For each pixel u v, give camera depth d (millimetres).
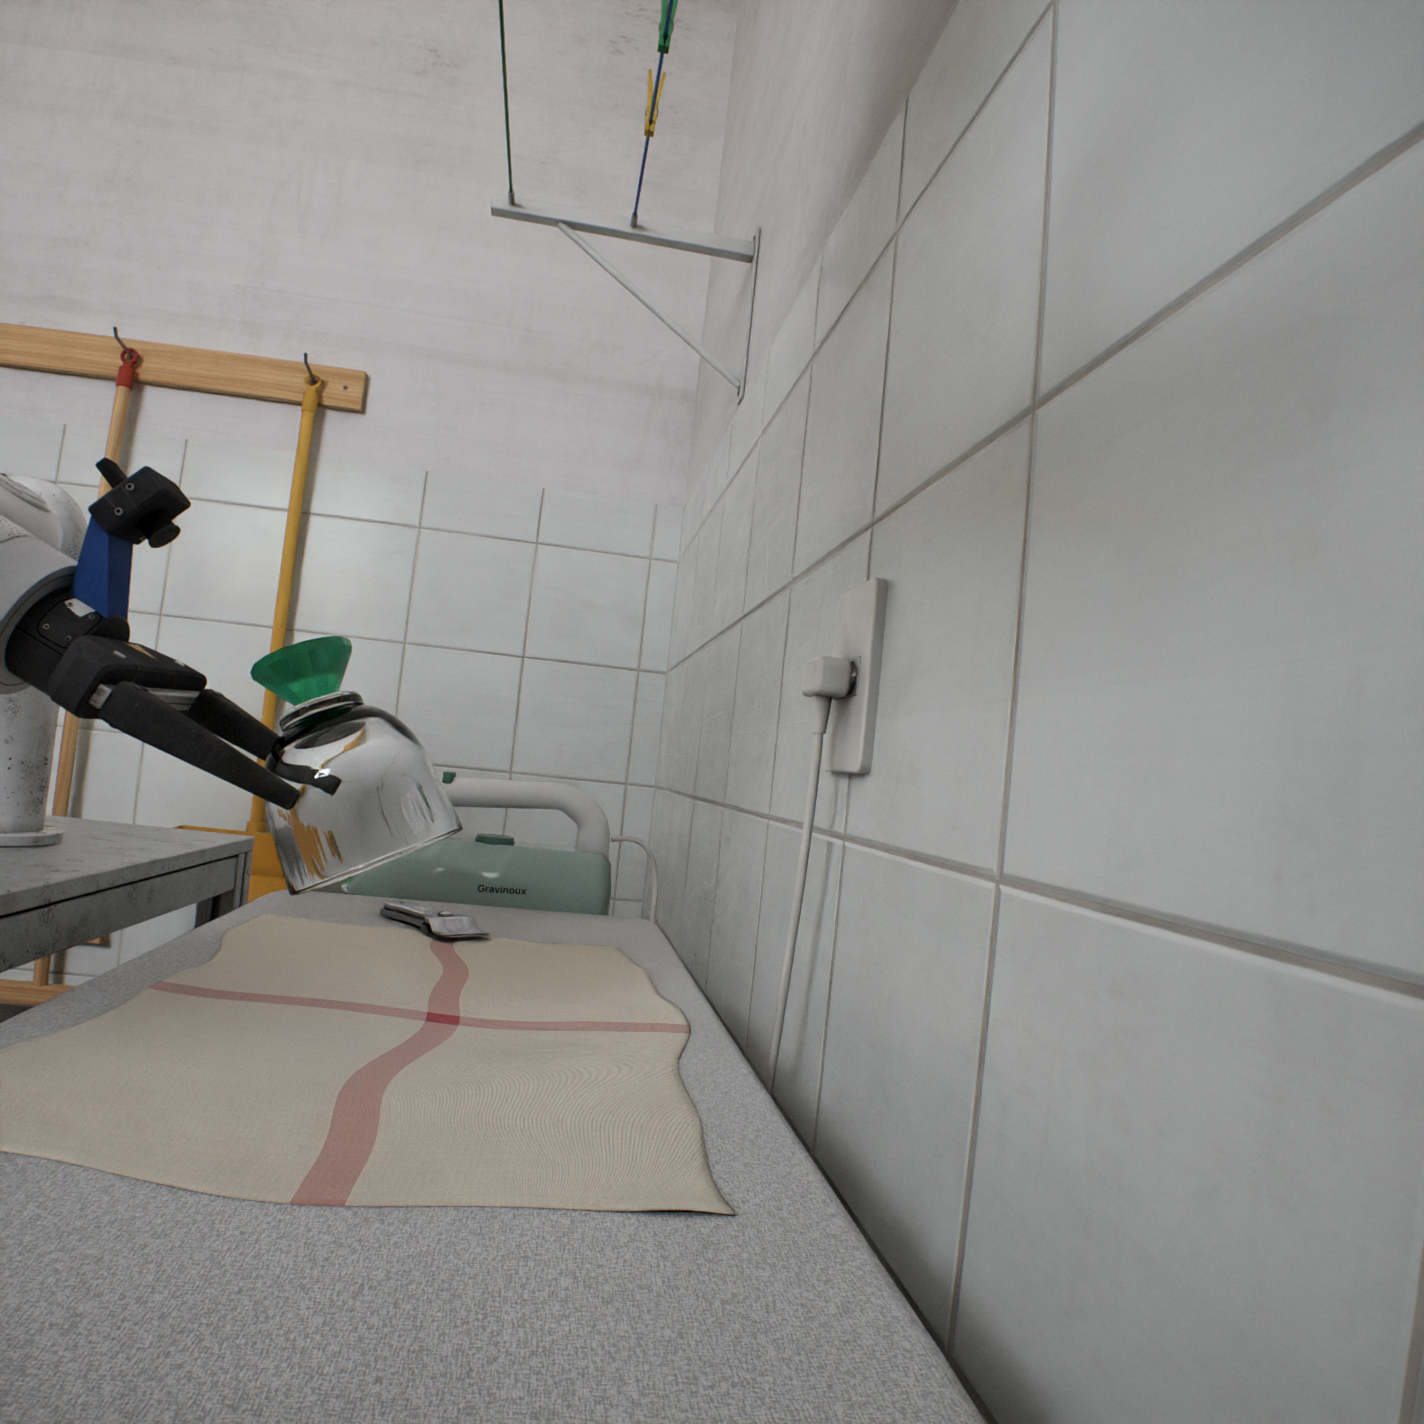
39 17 1462
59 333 1438
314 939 664
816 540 712
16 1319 208
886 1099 458
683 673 1386
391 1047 448
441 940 712
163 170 1493
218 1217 270
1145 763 287
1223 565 260
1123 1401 256
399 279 1557
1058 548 353
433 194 1573
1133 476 308
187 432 1488
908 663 496
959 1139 378
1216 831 252
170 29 1501
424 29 1579
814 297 805
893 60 642
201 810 1470
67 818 951
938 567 469
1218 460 266
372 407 1542
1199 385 278
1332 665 218
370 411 1541
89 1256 239
